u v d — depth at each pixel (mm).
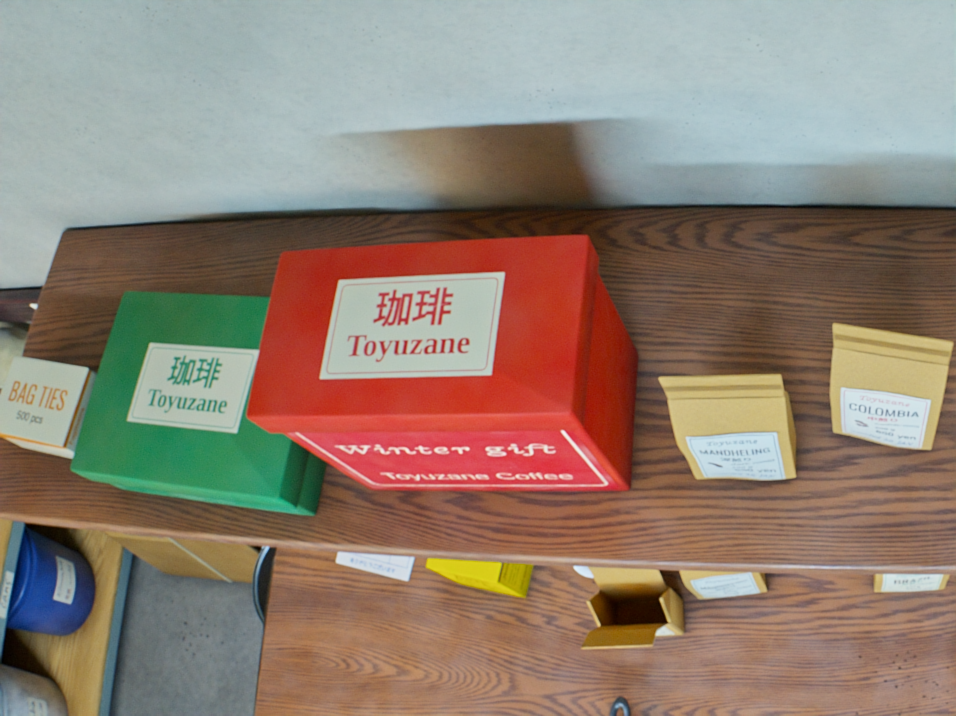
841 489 737
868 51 651
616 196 820
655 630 1076
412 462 657
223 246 810
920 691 1215
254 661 2039
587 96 691
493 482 706
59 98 634
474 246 605
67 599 1847
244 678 2022
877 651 1233
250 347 701
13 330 1006
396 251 603
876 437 730
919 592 1263
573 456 649
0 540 1605
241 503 702
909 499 735
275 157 741
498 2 594
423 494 727
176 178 759
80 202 782
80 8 546
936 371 638
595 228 819
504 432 600
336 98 675
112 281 796
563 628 1234
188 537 714
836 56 656
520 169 778
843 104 706
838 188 812
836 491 737
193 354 697
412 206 825
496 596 1247
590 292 613
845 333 615
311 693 1184
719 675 1217
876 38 638
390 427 578
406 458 648
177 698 1991
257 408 560
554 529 720
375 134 721
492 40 628
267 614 1223
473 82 669
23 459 724
